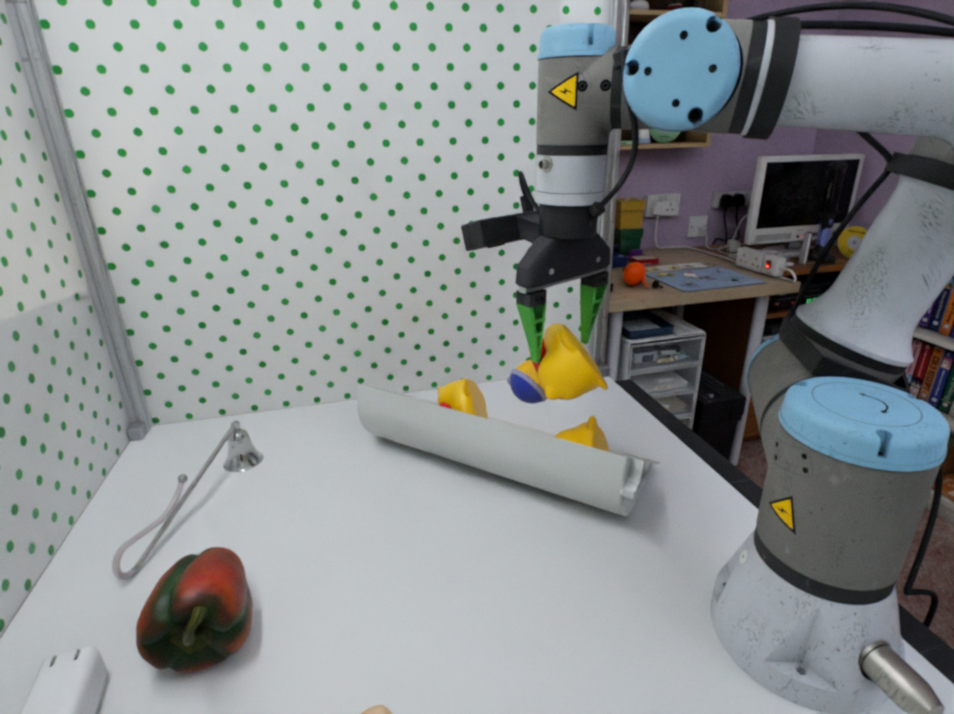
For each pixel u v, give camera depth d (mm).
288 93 636
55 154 585
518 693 376
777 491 359
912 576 431
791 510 347
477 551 505
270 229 686
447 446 594
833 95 288
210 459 588
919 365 1756
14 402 479
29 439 495
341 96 650
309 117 650
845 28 314
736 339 2018
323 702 373
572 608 442
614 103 415
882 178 402
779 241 1993
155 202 643
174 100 610
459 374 828
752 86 294
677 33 284
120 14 570
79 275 622
